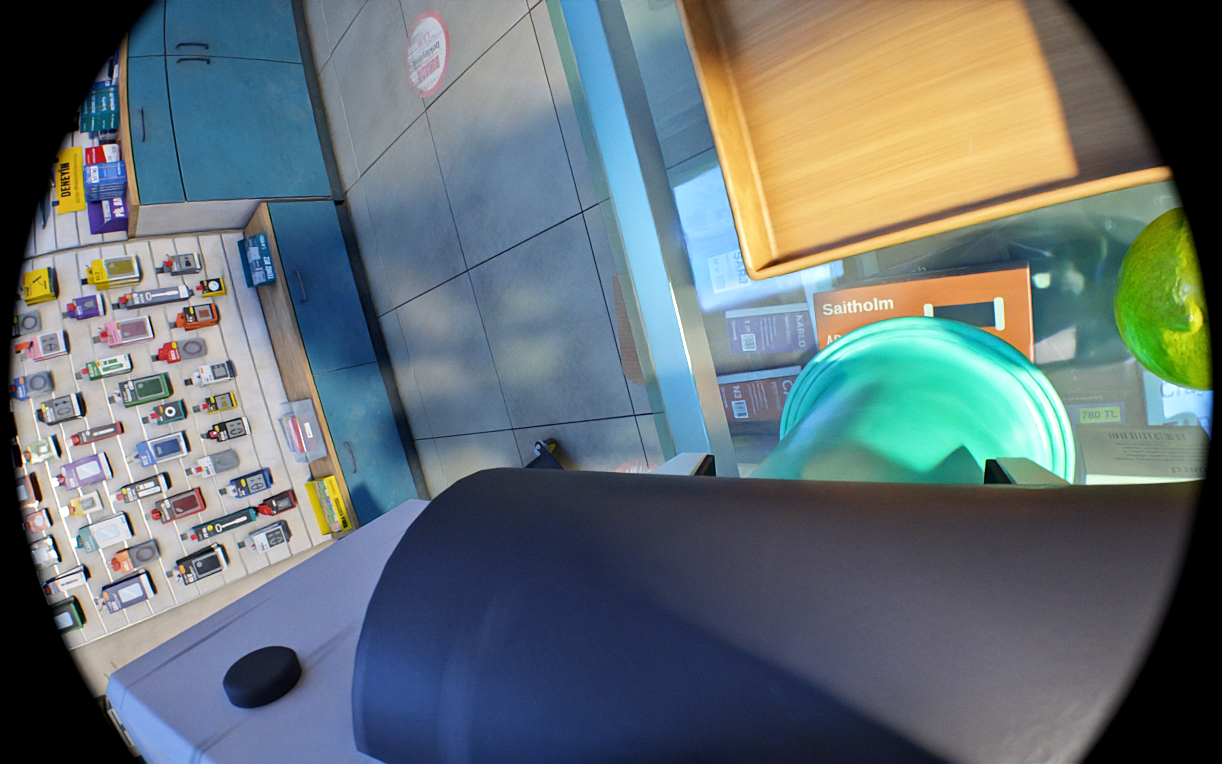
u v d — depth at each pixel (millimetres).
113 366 1780
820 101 156
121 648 1719
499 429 1975
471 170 1714
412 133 1881
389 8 1801
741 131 173
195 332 2084
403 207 2033
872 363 158
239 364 2197
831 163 159
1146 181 96
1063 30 109
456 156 1747
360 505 2185
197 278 2099
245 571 2110
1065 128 117
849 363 167
